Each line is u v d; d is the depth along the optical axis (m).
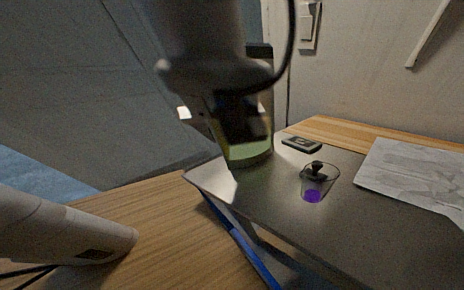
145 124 1.141
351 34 0.446
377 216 0.264
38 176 1.497
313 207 0.276
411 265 0.205
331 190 0.310
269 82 0.127
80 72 0.803
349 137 0.495
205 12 0.102
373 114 0.571
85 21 0.737
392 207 0.280
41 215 0.188
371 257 0.211
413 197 0.300
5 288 0.249
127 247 0.294
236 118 0.095
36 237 0.187
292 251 0.831
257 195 0.294
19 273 0.265
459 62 0.381
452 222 0.259
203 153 1.675
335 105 0.621
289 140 0.441
